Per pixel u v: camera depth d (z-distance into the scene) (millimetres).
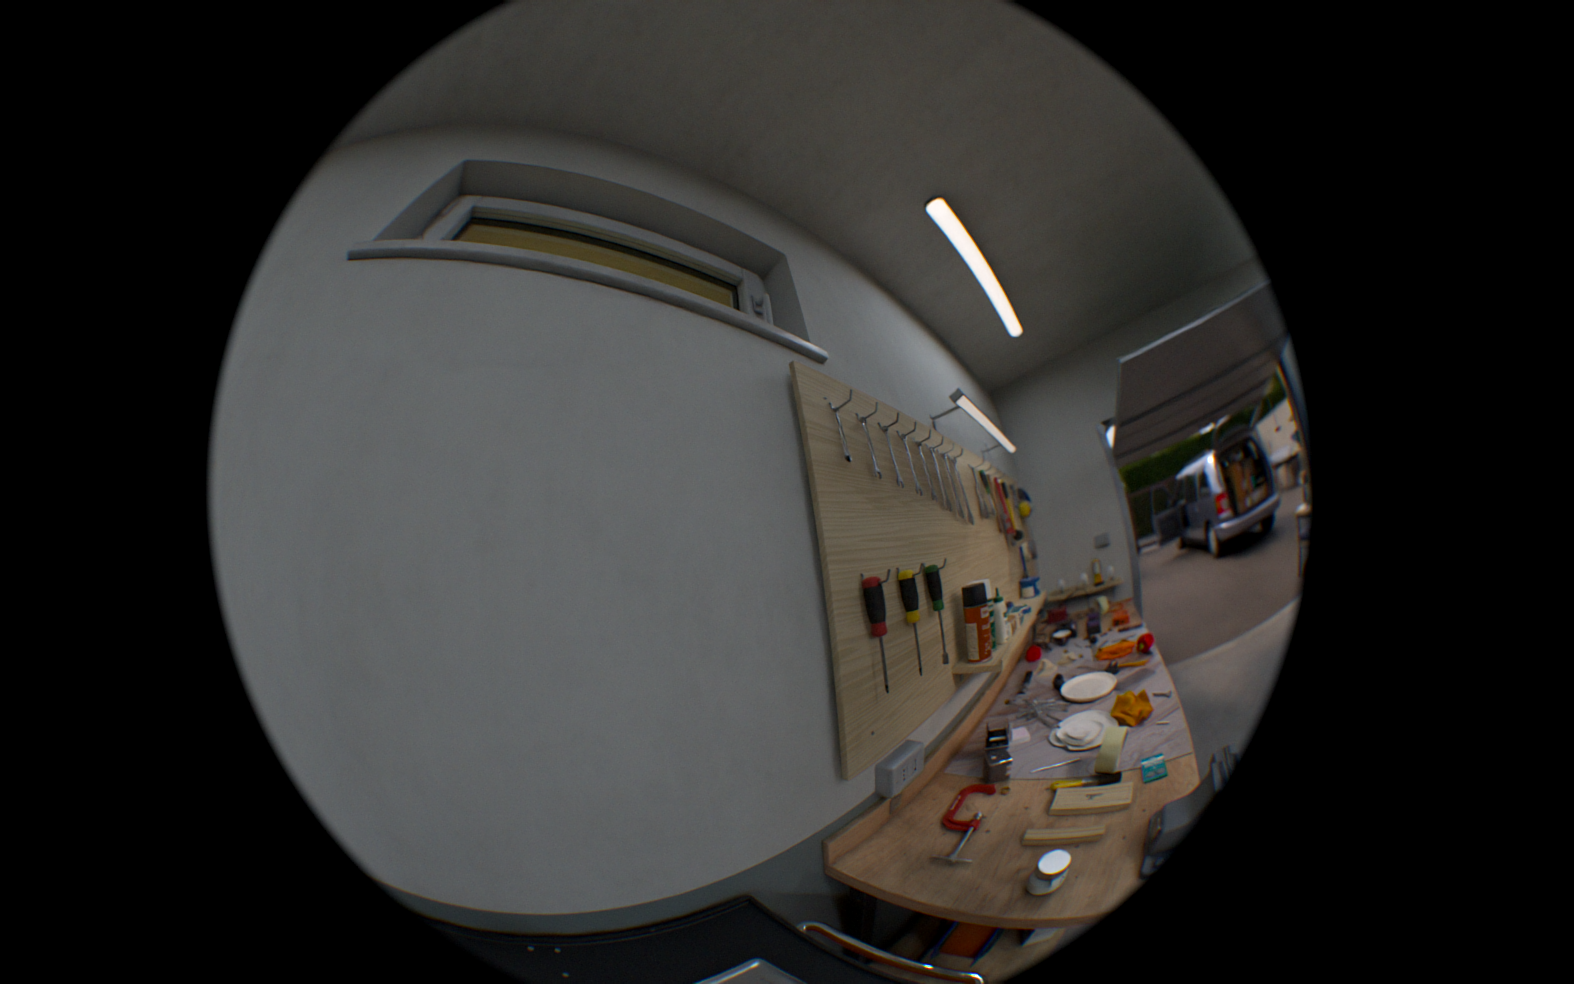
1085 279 1050
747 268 901
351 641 122
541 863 139
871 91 464
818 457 562
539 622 278
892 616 559
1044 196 675
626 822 231
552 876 134
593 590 325
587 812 213
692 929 140
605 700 288
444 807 110
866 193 908
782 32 258
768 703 399
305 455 112
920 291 1427
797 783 373
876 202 946
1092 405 1639
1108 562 1471
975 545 934
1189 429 1024
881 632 477
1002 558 1129
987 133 499
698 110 551
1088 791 194
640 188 581
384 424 205
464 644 218
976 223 954
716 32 249
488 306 316
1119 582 1270
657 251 703
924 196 880
